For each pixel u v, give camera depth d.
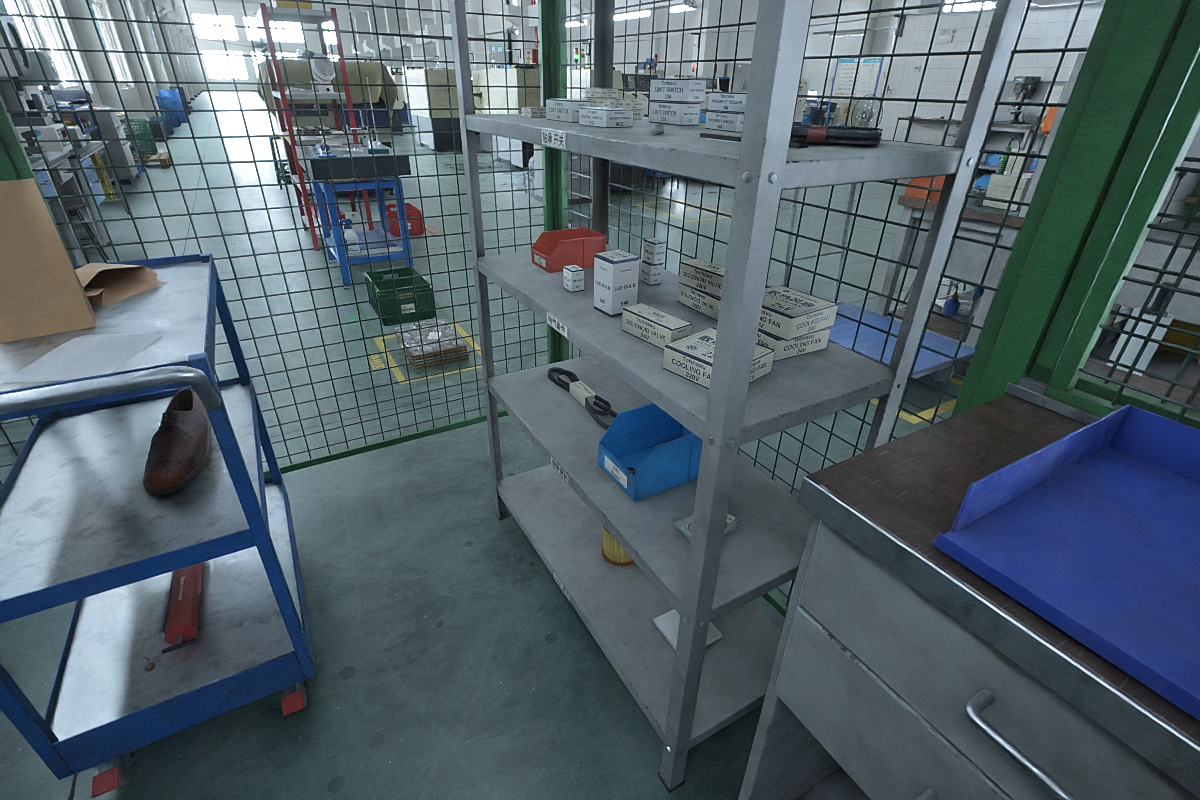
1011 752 0.460
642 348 1.012
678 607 0.980
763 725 0.859
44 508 1.110
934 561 0.513
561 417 1.499
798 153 0.690
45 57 4.629
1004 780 0.513
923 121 10.334
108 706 1.115
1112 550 0.518
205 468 1.231
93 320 1.049
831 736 0.703
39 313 0.984
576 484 1.255
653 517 1.160
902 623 0.571
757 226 0.630
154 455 1.172
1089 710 0.423
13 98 4.637
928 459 0.653
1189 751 0.375
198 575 1.360
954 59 10.046
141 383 0.785
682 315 1.159
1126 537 0.534
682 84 1.072
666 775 1.186
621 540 1.119
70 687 1.149
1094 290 0.690
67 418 1.400
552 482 1.874
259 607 1.329
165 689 1.148
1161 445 0.628
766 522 1.152
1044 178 0.743
